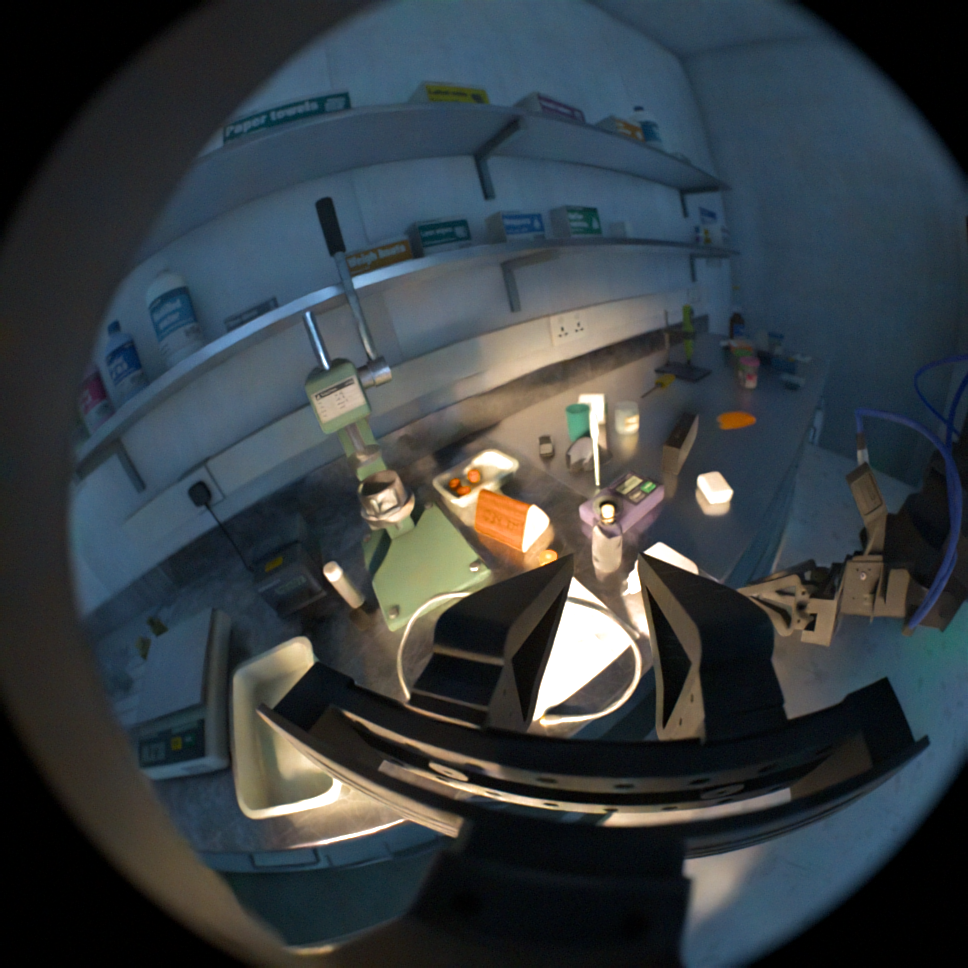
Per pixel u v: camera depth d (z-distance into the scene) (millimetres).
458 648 69
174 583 517
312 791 192
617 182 773
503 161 592
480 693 58
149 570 464
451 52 339
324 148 316
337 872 371
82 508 307
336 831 154
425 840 458
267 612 449
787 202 777
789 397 656
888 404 760
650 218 904
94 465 261
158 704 201
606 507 368
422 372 695
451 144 462
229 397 515
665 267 1039
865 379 861
